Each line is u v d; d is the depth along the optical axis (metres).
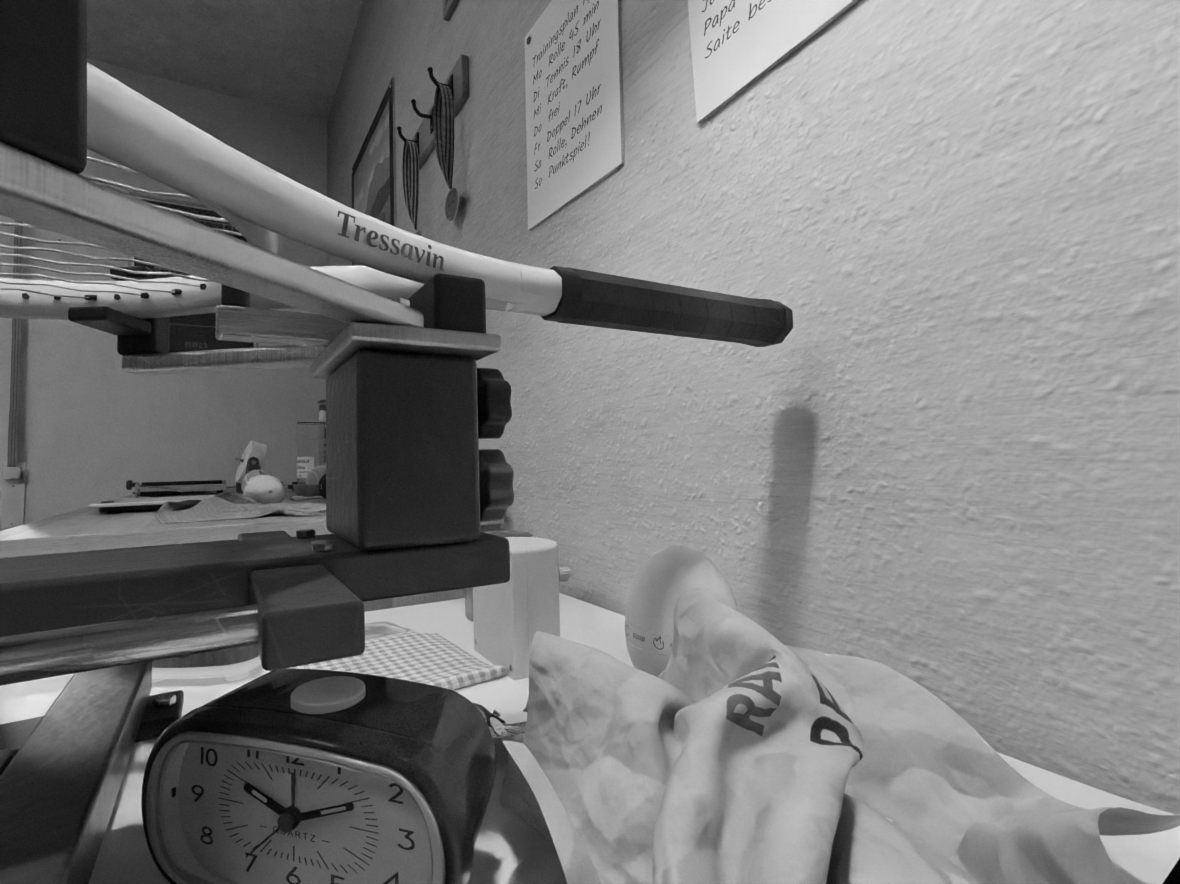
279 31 1.896
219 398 2.117
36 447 1.861
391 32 1.484
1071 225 0.297
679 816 0.196
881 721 0.280
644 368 0.591
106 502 0.907
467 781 0.199
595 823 0.233
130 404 1.987
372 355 0.232
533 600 0.432
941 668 0.346
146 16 1.833
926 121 0.357
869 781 0.265
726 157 0.496
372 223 0.238
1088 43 0.292
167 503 0.915
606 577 0.645
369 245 0.236
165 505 0.914
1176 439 0.264
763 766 0.213
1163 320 0.268
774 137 0.453
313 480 1.224
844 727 0.230
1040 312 0.307
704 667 0.299
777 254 0.450
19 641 0.138
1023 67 0.316
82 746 0.255
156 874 0.231
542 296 0.306
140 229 0.136
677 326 0.355
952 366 0.342
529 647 0.428
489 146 0.937
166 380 2.043
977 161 0.333
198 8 1.802
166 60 2.024
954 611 0.340
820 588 0.415
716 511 0.503
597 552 0.661
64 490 1.886
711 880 0.188
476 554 0.252
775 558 0.449
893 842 0.189
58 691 0.425
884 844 0.189
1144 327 0.274
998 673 0.322
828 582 0.410
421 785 0.184
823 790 0.192
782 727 0.230
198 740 0.215
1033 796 0.244
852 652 0.394
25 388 1.860
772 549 0.451
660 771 0.222
